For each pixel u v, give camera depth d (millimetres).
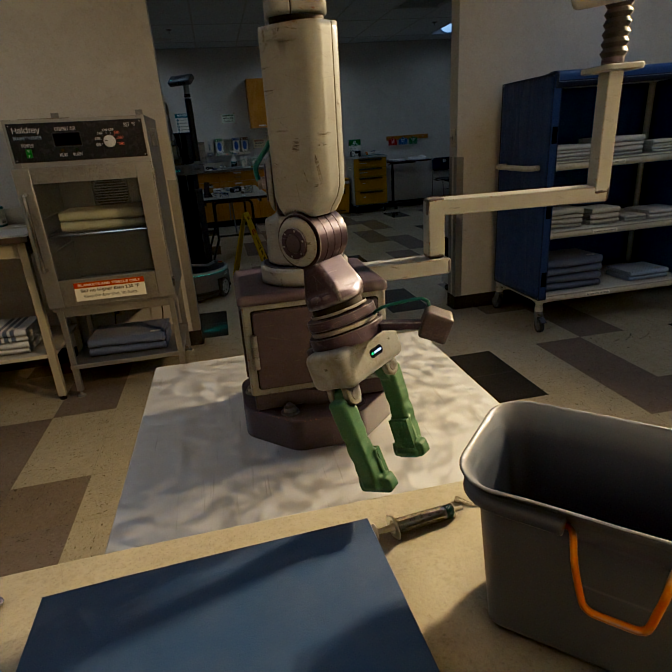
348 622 379
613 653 362
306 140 413
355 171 8920
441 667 383
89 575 488
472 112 3518
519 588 383
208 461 716
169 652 367
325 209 444
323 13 395
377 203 9181
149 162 2591
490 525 373
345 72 8889
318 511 547
